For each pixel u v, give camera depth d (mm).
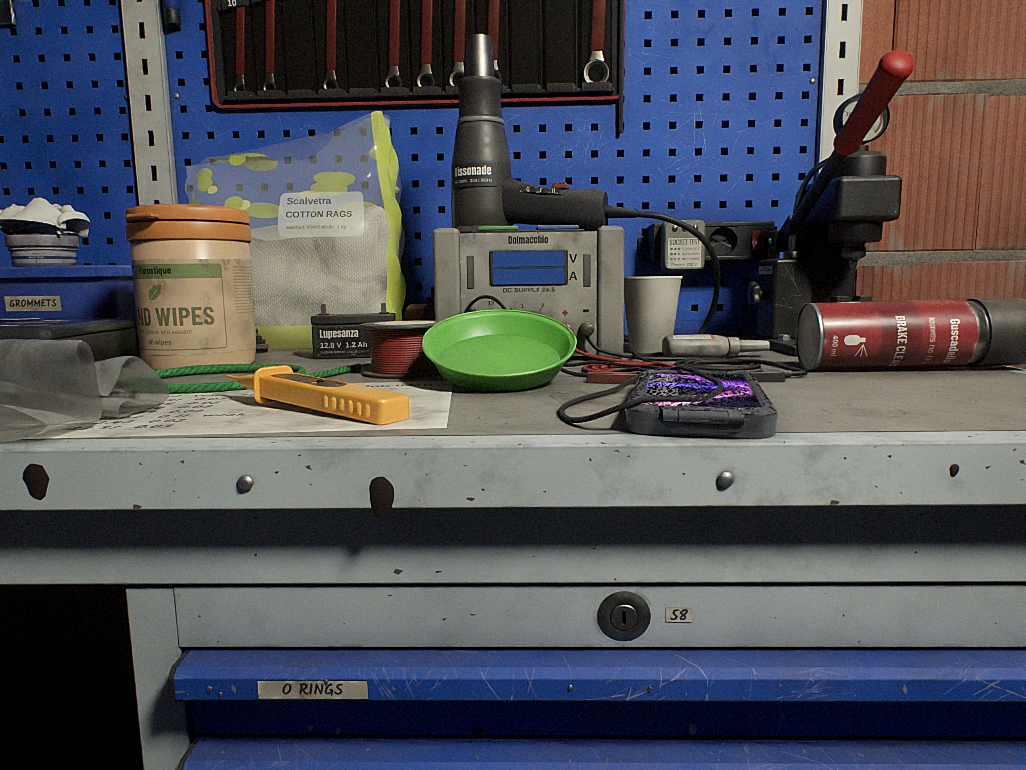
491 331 681
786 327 884
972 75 1057
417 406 524
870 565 427
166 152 1049
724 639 439
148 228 728
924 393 548
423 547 433
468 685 425
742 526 425
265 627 446
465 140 818
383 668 429
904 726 447
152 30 1024
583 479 402
